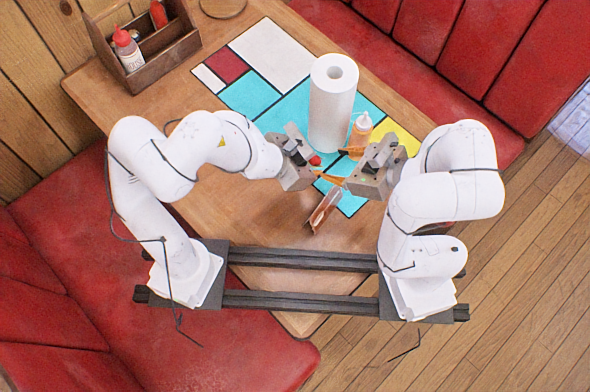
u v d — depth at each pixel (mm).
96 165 1652
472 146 730
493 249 2018
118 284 1480
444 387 1792
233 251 1175
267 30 1518
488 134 744
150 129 768
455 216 727
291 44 1496
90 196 1600
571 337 1872
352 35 1902
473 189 713
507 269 1983
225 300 1125
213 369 1381
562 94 1477
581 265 1993
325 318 1151
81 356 1134
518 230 2054
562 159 2201
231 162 816
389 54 1864
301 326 1143
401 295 1058
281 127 1370
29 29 1262
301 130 1367
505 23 1468
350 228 1247
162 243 876
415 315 1036
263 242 1228
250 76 1443
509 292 1943
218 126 738
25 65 1325
